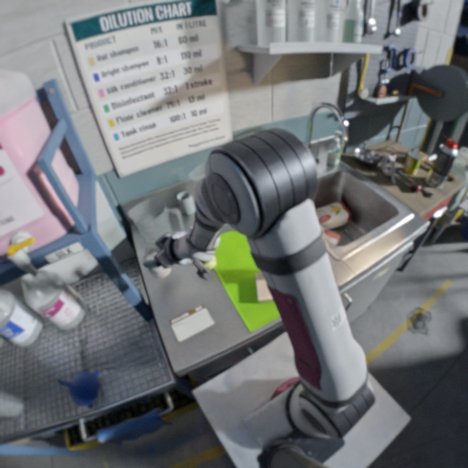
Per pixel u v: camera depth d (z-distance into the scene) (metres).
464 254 1.691
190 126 0.798
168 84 0.672
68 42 0.468
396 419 0.427
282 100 0.899
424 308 1.422
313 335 0.190
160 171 0.862
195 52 0.641
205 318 0.633
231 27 0.637
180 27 0.573
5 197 0.359
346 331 0.200
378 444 0.396
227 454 0.966
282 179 0.151
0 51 0.388
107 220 0.822
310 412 0.247
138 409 1.039
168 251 0.478
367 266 0.711
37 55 0.446
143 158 0.790
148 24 0.530
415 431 0.911
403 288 1.558
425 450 0.828
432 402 0.996
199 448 0.990
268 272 0.188
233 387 0.533
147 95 0.664
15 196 0.370
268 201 0.149
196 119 0.791
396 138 1.371
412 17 0.807
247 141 0.158
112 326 0.769
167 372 0.656
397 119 1.310
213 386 0.537
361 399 0.237
